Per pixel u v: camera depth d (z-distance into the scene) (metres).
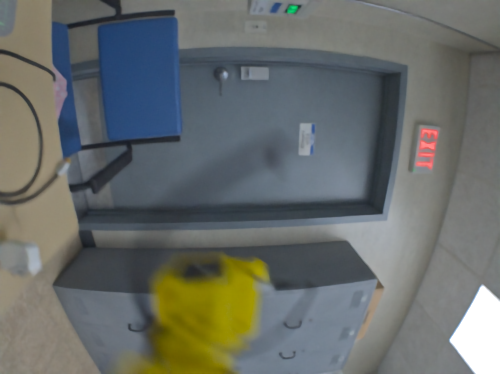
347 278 1.240
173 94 0.823
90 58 1.099
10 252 0.208
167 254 1.464
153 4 0.923
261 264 0.213
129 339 1.261
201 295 0.096
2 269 0.208
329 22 1.124
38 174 0.284
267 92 1.392
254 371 1.436
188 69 1.313
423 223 1.624
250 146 1.500
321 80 1.382
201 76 1.334
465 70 1.228
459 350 1.277
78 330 1.241
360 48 1.180
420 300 1.821
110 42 0.700
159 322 0.103
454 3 0.637
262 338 1.305
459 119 1.352
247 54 1.160
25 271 0.204
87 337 1.252
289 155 1.536
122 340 1.264
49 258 0.306
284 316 1.248
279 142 0.075
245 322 0.148
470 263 1.322
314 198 1.653
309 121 1.468
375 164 1.596
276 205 1.651
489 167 1.175
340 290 1.213
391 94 1.354
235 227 1.498
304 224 1.525
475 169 1.295
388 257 1.704
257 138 1.486
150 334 0.097
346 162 1.577
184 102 1.379
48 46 0.279
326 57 1.183
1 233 0.216
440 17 0.808
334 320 1.300
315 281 1.234
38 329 0.927
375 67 1.210
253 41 1.147
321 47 1.174
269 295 1.183
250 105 1.413
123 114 0.813
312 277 1.266
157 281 0.146
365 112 1.465
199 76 1.333
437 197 1.555
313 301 1.224
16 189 0.246
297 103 1.425
